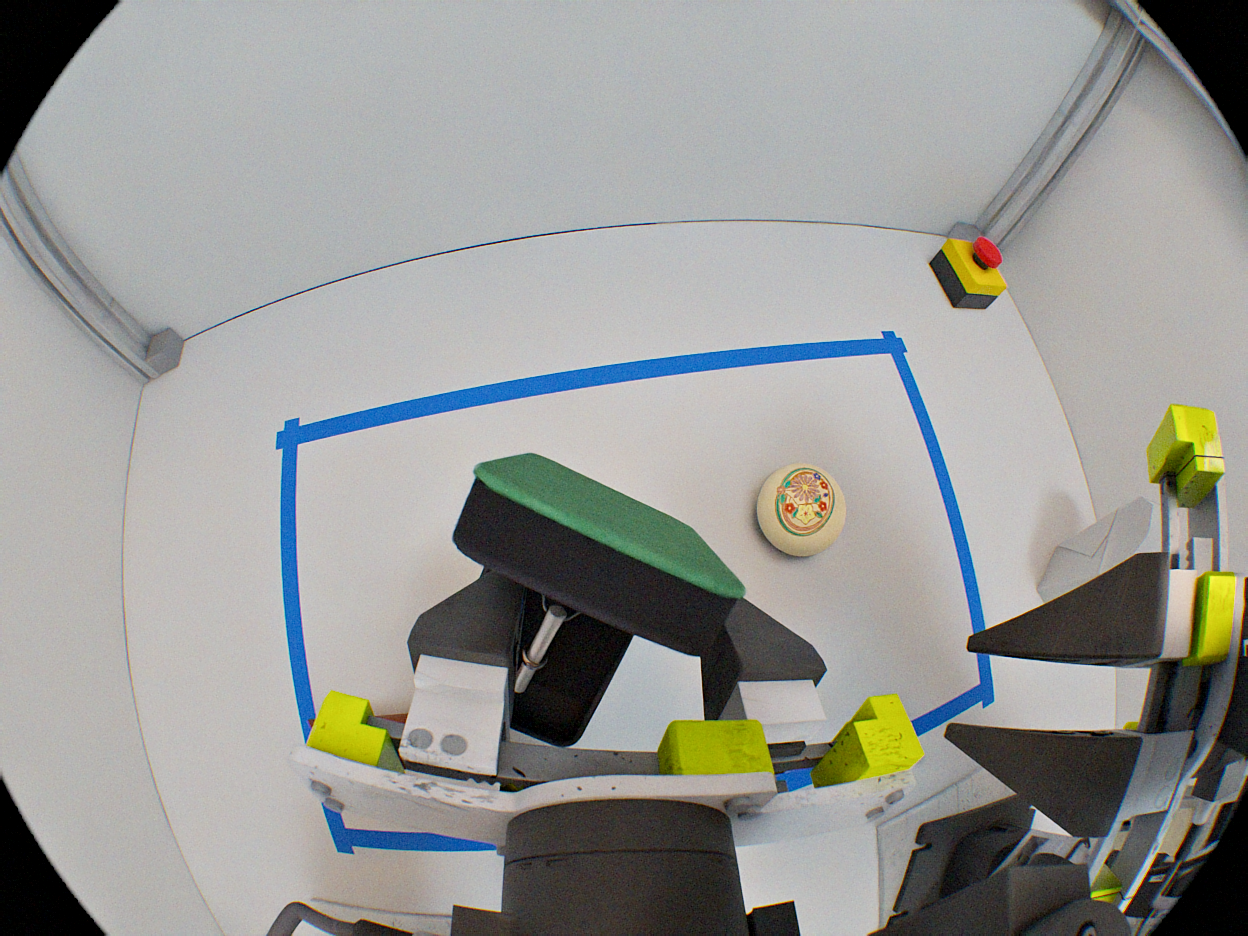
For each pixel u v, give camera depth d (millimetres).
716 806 89
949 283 462
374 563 344
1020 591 370
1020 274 465
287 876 242
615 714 325
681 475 382
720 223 471
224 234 299
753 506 379
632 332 419
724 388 408
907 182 420
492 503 102
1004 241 462
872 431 407
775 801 97
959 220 480
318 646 320
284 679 307
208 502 343
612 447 386
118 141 126
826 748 122
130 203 193
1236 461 157
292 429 371
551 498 110
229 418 370
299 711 300
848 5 212
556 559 104
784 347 426
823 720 112
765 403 407
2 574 98
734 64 283
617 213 441
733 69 288
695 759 93
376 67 221
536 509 102
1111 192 255
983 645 97
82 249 184
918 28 218
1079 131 239
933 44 231
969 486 399
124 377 332
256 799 265
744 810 87
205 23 95
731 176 411
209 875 213
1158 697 57
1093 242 319
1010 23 167
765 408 405
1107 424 372
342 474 363
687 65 283
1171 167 134
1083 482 417
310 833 265
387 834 277
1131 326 300
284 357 393
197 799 248
